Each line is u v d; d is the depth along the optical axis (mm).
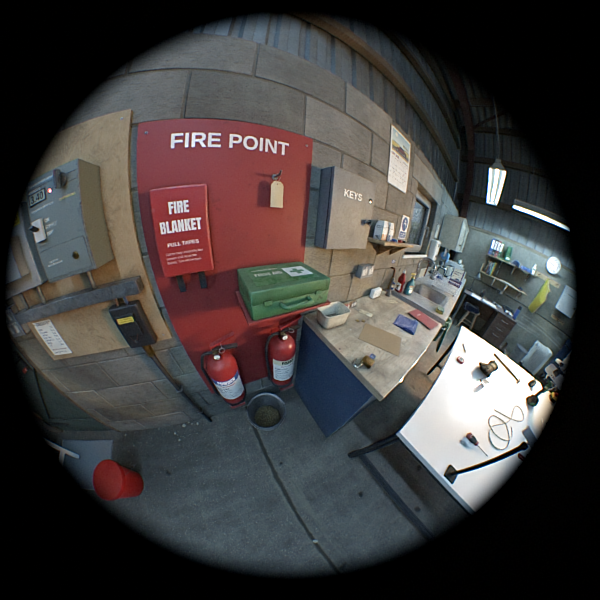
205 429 884
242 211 485
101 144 139
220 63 157
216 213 447
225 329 676
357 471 657
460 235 1411
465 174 1599
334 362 703
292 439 910
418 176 856
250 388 1028
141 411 631
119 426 567
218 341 569
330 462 742
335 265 847
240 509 415
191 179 354
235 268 573
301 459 771
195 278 511
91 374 380
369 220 656
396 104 621
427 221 1391
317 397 934
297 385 1241
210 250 462
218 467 649
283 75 256
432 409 463
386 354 635
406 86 454
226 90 237
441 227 1581
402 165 721
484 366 555
